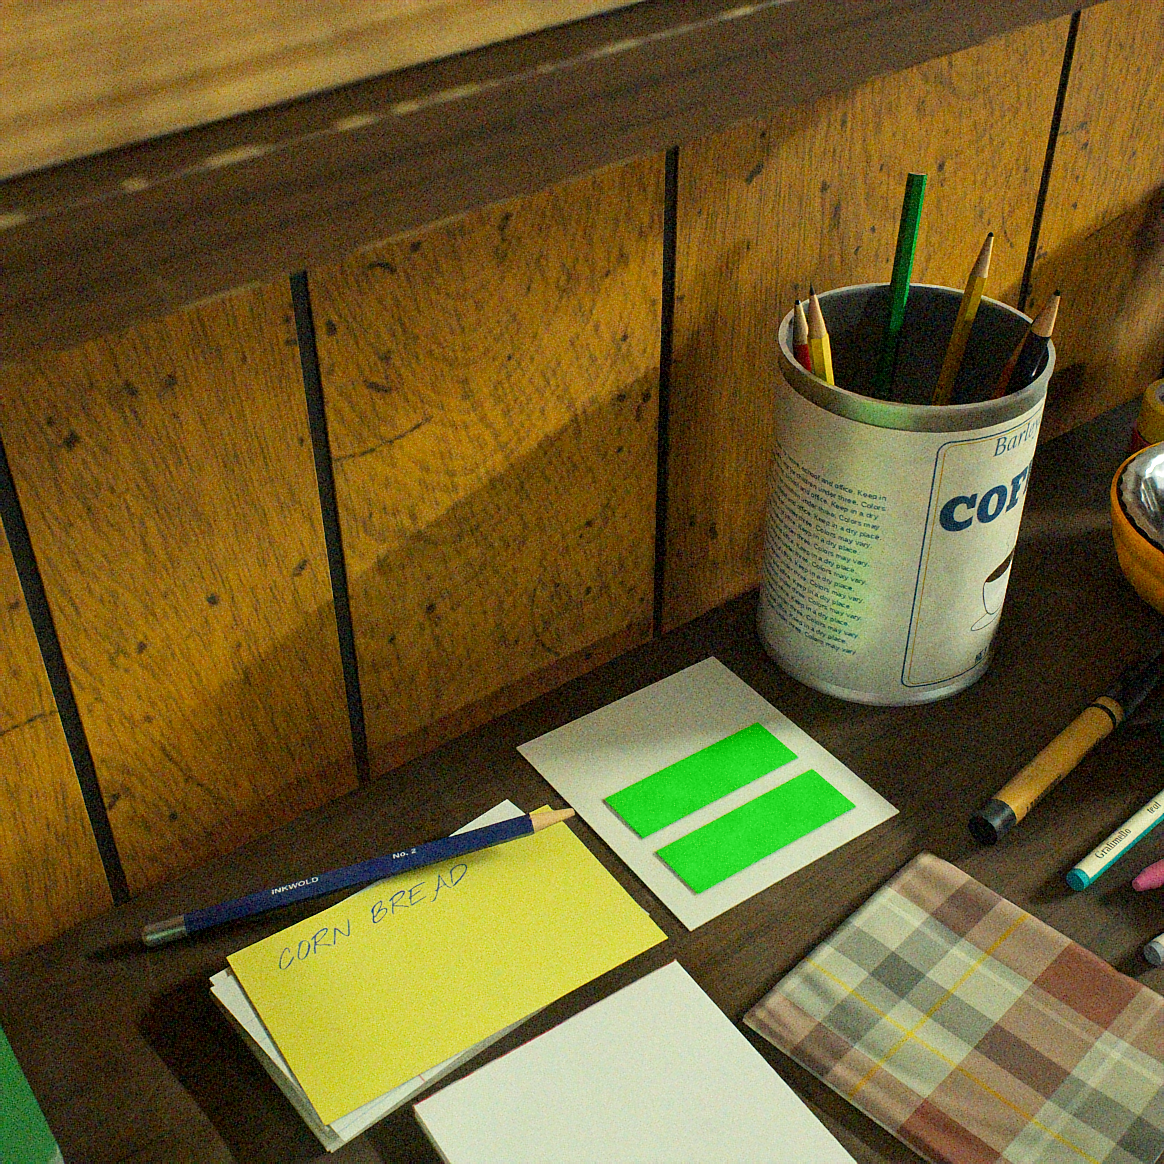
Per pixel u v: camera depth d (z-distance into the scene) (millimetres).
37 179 191
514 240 516
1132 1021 480
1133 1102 455
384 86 215
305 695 558
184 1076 469
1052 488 739
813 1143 442
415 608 572
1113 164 724
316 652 551
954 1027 479
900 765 580
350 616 554
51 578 466
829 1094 462
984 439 537
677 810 559
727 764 579
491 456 558
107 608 484
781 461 581
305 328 482
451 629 590
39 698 484
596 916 507
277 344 476
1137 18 679
